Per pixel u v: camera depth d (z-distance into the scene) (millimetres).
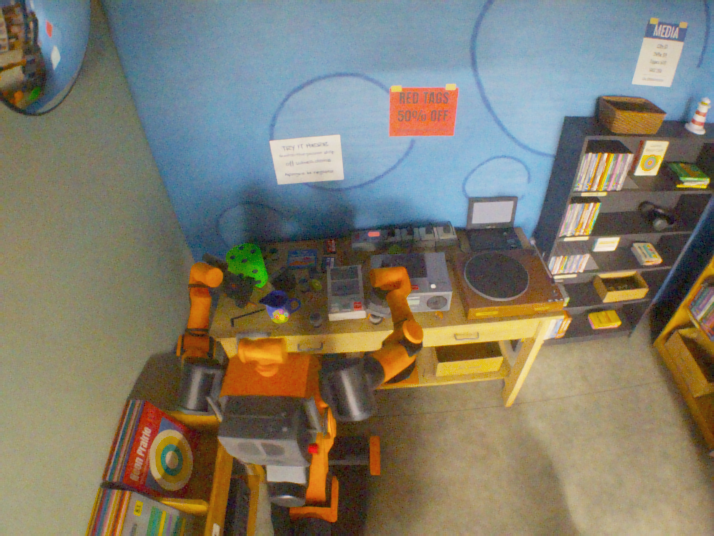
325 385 1044
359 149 1715
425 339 1696
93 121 1249
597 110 1563
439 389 2310
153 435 1326
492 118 1611
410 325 1230
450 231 1932
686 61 1373
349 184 1835
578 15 1297
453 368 2102
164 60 1413
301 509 1564
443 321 1612
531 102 1555
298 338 1675
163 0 1257
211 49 1398
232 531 1481
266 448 933
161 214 1773
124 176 1461
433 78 1499
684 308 2034
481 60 1443
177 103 1539
